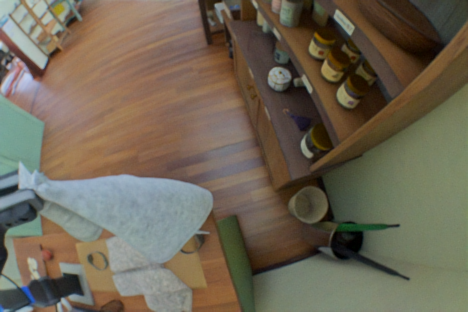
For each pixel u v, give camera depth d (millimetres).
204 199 332
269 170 1224
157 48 1774
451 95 227
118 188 141
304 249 1197
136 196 160
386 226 454
